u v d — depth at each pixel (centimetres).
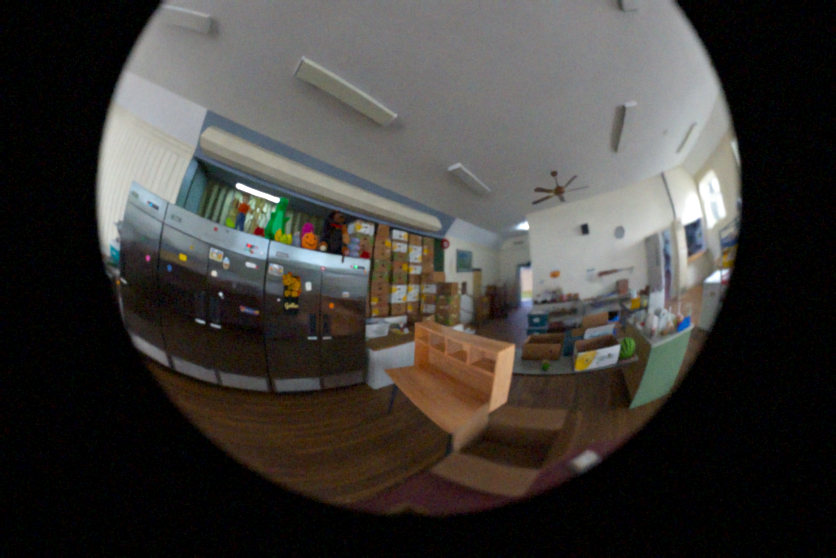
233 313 101.1
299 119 204.1
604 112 149.8
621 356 53.9
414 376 137.6
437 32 115.2
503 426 39.3
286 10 75.3
